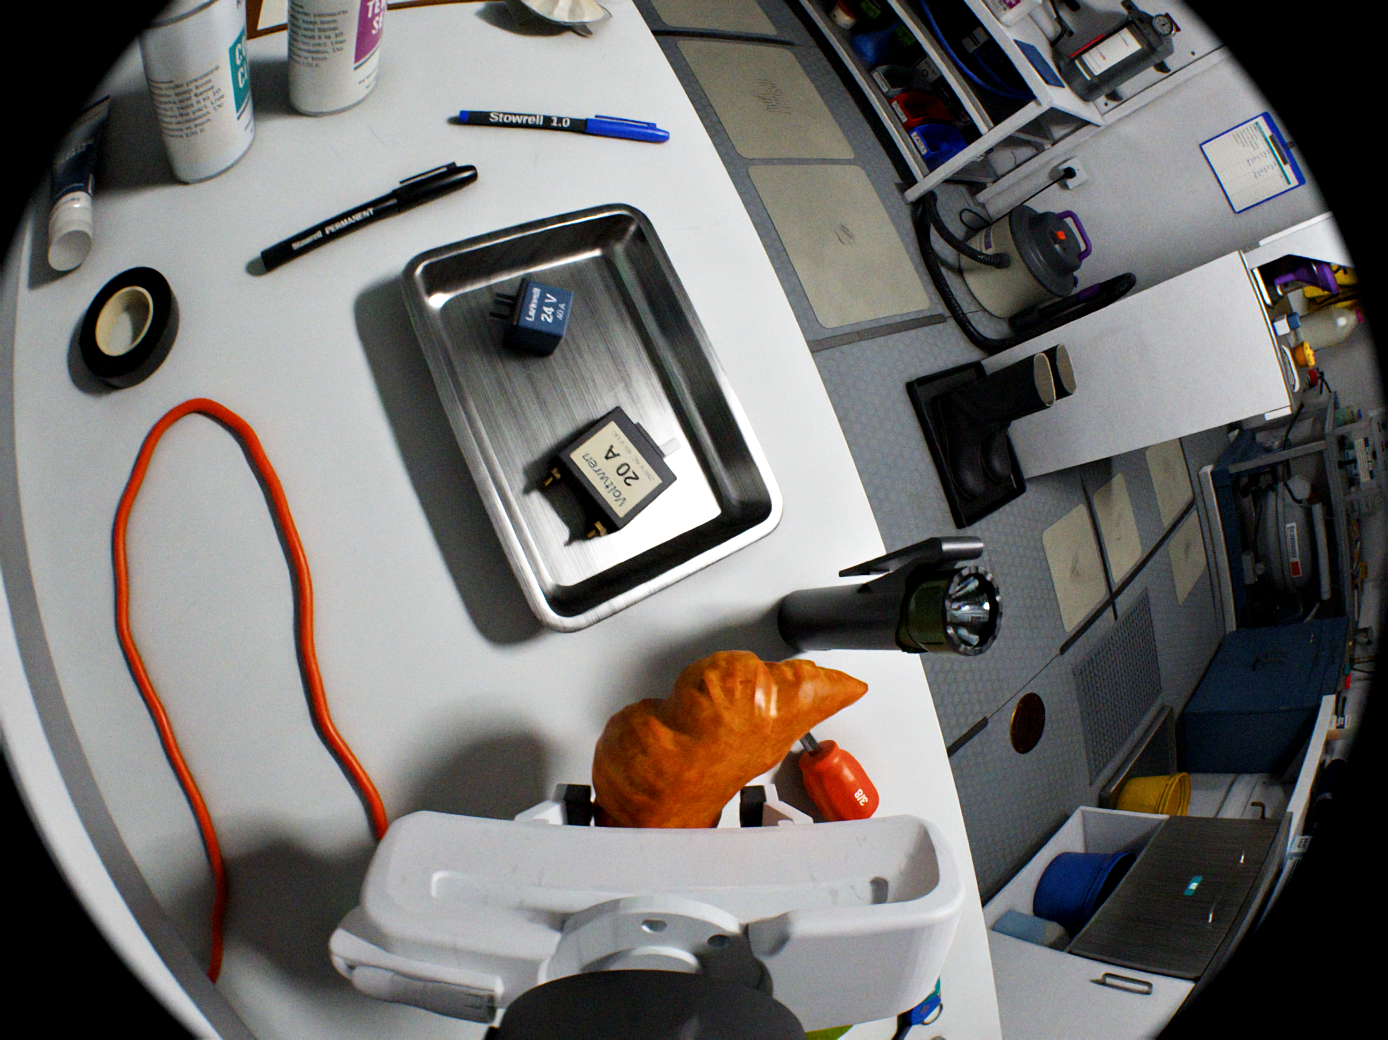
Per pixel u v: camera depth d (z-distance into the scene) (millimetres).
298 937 247
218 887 229
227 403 284
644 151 409
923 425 1623
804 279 1555
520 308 325
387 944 149
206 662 260
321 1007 238
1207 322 1062
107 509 245
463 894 173
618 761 238
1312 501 1861
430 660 310
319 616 290
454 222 349
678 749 233
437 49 360
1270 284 1029
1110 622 1899
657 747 233
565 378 357
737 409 366
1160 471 2232
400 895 164
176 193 276
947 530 1610
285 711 274
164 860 223
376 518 310
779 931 148
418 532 318
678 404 382
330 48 263
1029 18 1383
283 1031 221
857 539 422
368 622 300
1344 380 1977
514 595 332
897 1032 377
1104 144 1452
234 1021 111
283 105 310
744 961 156
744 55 1653
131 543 250
